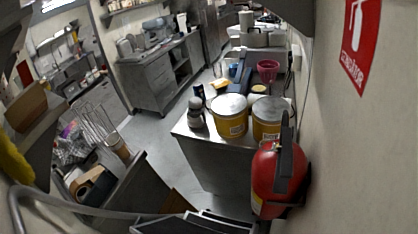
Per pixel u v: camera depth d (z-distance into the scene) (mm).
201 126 764
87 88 3565
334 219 131
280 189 210
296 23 428
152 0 2240
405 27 63
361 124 137
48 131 291
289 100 750
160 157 1652
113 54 1910
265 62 1071
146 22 2130
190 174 1453
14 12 121
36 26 1937
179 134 761
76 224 240
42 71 2336
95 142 660
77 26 2938
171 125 2091
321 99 330
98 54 4072
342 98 205
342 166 164
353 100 166
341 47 210
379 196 71
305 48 589
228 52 1347
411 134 56
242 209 1107
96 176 508
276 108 613
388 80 93
